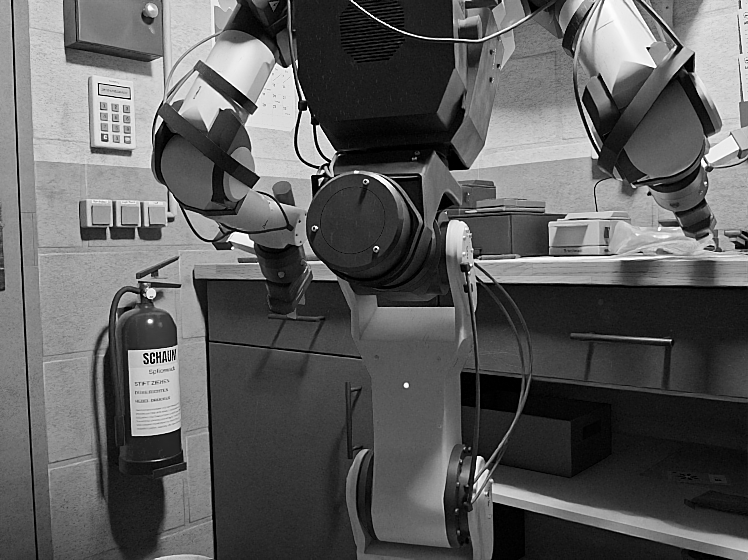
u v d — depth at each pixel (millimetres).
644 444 1723
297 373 1745
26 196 1643
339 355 1669
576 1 896
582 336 1204
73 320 1728
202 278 1935
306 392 1727
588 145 1875
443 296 1445
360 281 834
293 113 2236
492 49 962
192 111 994
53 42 1685
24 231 1641
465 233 953
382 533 1018
